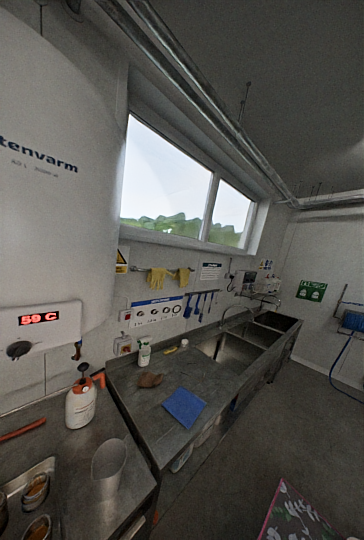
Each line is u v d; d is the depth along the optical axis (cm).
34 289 30.8
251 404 163.6
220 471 109.6
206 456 104.6
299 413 158.9
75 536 44.0
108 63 63.1
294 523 54.2
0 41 21.5
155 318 116.4
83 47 57.6
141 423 72.7
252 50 77.4
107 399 84.8
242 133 97.6
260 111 108.1
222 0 63.4
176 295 125.8
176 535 82.9
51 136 26.9
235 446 125.2
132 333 107.3
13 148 24.5
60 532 44.2
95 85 62.4
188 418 76.0
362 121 108.0
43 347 32.6
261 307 260.6
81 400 67.6
